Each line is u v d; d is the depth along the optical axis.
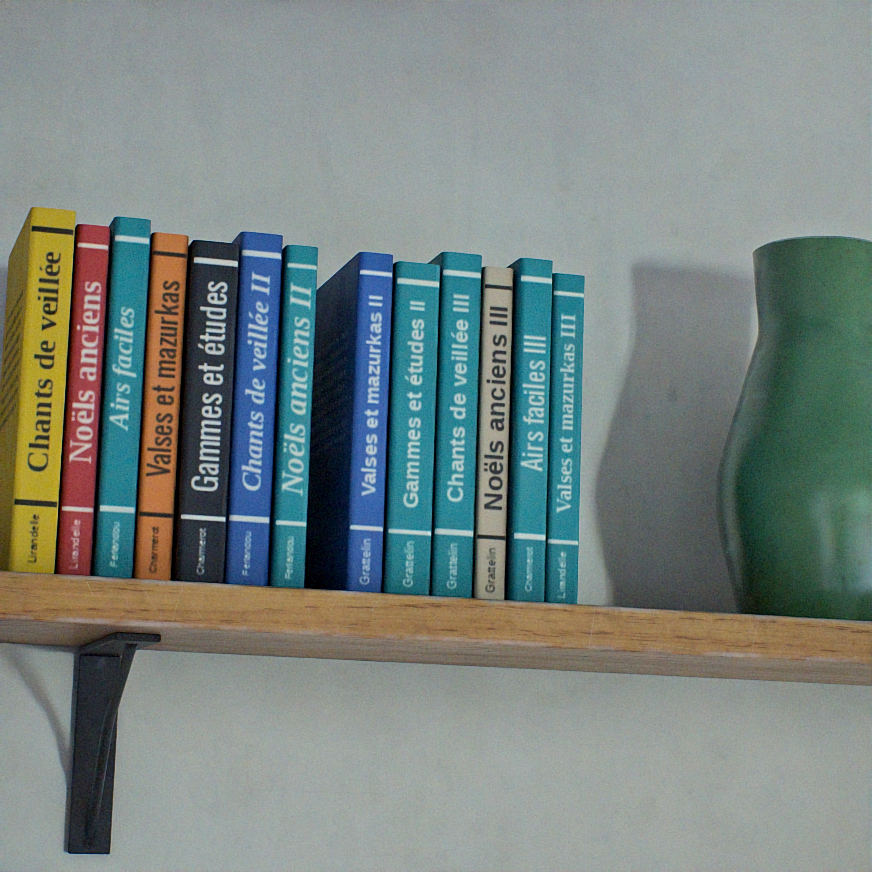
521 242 1.304
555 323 1.138
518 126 1.314
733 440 1.217
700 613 1.107
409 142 1.293
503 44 1.318
